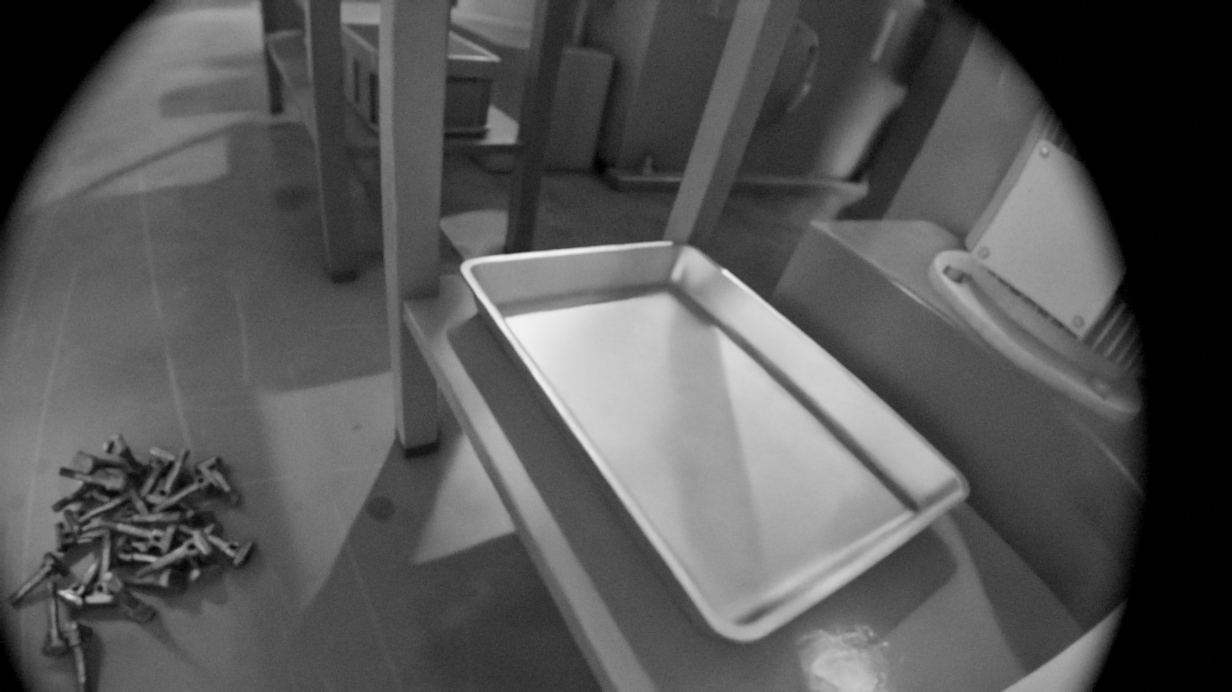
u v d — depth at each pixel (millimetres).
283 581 484
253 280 809
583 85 1231
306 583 487
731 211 1411
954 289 483
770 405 444
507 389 401
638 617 288
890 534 331
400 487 585
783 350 477
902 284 504
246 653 431
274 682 420
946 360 482
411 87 336
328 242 786
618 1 1175
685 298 549
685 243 556
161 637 423
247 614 455
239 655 429
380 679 440
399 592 499
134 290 743
